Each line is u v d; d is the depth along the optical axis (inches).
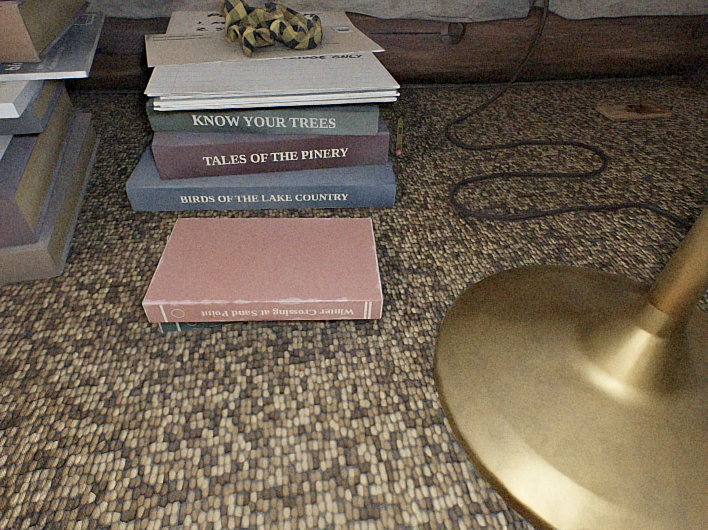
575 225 19.06
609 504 9.76
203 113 18.02
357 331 14.26
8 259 14.83
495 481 10.57
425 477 10.90
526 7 28.08
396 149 23.44
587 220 19.36
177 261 14.12
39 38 16.38
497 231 18.56
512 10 28.06
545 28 28.90
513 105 28.84
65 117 21.26
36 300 14.84
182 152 17.87
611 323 11.45
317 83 16.15
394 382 12.88
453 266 16.81
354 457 11.20
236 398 12.33
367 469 10.99
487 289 14.83
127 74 26.79
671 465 10.14
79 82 26.93
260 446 11.34
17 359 13.10
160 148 17.60
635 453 10.29
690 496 9.81
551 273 15.29
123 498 10.36
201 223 15.66
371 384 12.80
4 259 14.79
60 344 13.54
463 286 16.00
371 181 19.03
